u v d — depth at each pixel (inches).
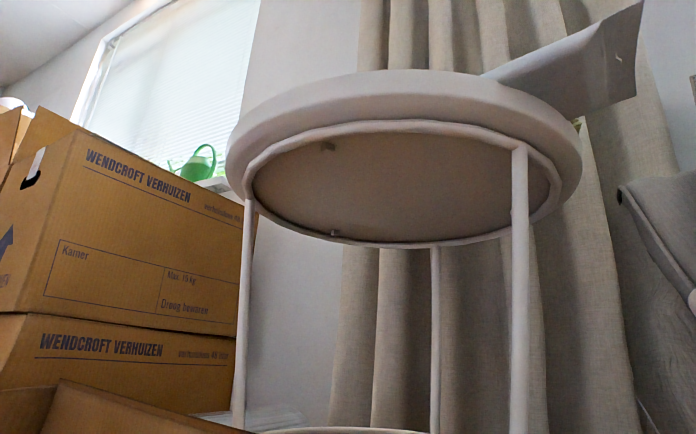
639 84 26.48
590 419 21.75
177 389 31.29
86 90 97.54
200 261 34.62
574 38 11.65
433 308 24.52
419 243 26.82
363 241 27.30
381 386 27.67
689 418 20.88
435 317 24.19
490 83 12.72
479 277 29.71
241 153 16.36
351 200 20.54
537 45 31.50
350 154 15.82
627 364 21.46
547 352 26.29
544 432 21.40
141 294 29.59
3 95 135.68
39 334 23.21
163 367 30.46
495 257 29.55
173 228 32.78
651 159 24.78
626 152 26.56
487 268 29.88
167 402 30.31
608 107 28.61
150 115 76.31
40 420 18.06
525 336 12.06
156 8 92.19
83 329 25.52
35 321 23.11
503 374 26.54
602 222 24.36
